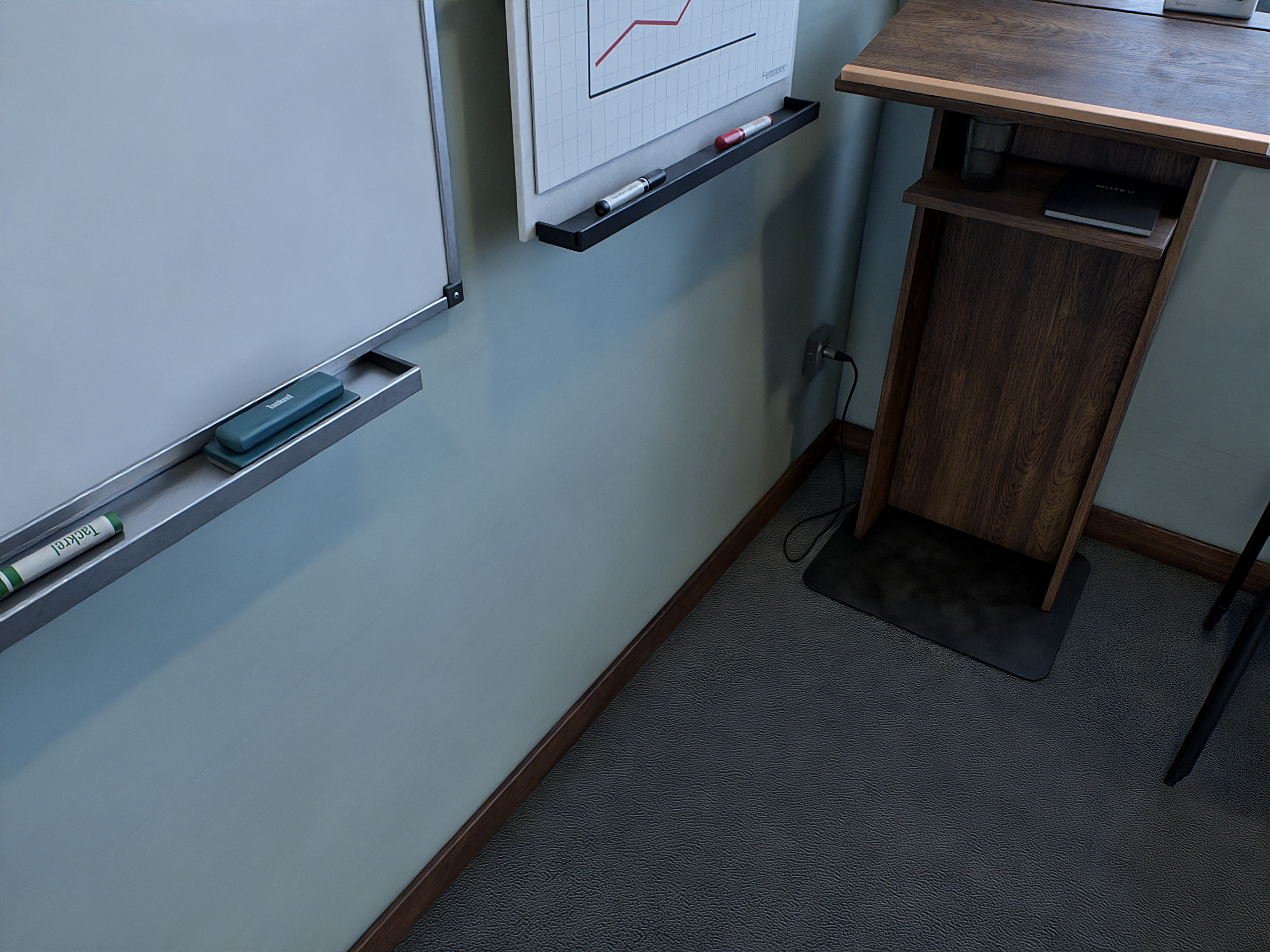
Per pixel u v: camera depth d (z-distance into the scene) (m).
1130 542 2.053
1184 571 2.016
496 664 1.356
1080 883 1.446
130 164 0.660
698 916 1.404
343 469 0.964
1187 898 1.425
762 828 1.522
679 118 1.158
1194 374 1.822
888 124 1.914
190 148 0.694
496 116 0.976
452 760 1.343
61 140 0.616
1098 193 1.476
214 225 0.732
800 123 1.330
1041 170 1.593
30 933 0.824
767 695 1.742
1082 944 1.369
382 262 0.894
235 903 1.048
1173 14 1.366
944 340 1.905
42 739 0.772
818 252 1.871
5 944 0.806
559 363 1.231
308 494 0.934
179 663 0.868
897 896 1.430
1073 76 1.281
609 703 1.721
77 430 0.694
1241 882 1.445
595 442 1.380
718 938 1.377
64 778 0.802
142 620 0.817
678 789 1.580
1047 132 1.611
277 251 0.790
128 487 0.755
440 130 0.893
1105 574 2.008
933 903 1.421
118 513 0.735
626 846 1.496
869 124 1.870
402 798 1.266
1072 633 1.870
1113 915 1.404
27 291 0.631
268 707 0.988
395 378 0.868
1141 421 1.924
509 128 0.999
